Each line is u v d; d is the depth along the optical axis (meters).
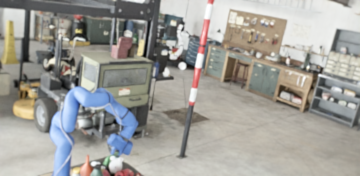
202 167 4.069
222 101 6.966
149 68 3.949
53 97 4.126
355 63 6.691
